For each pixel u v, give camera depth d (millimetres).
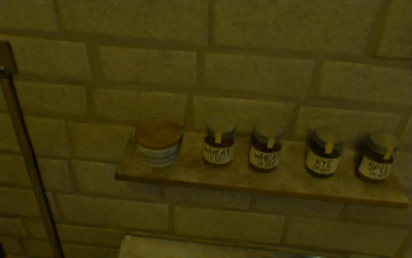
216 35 799
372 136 804
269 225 1149
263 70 839
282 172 854
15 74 912
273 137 785
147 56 846
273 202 1088
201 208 1137
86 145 1023
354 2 732
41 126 999
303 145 953
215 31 794
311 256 1188
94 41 839
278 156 825
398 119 882
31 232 1290
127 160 864
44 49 860
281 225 1145
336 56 805
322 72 828
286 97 875
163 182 828
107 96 920
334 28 767
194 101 905
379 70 812
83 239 1286
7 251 1376
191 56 835
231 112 911
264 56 821
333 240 1162
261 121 831
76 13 801
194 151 900
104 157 1044
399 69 808
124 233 1245
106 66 871
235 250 1198
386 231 1116
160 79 878
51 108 960
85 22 811
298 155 906
